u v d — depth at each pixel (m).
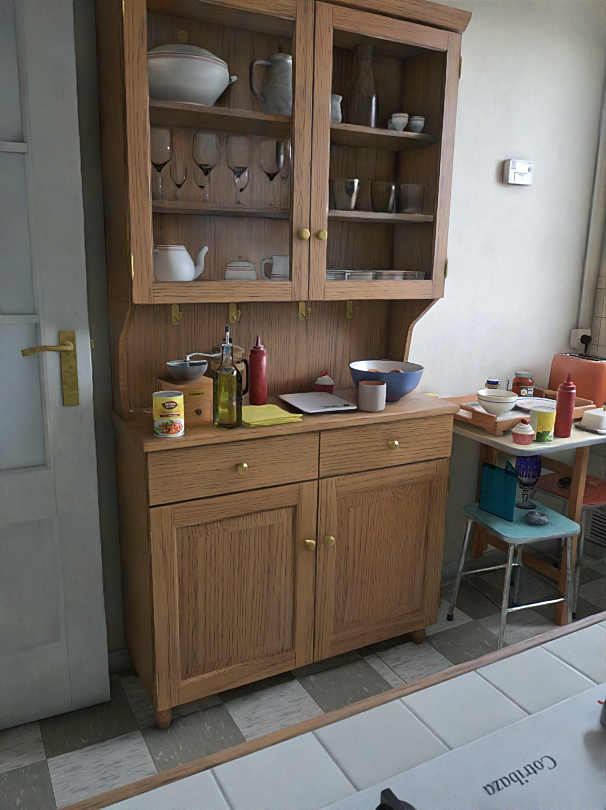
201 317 1.914
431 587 2.136
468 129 2.257
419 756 0.567
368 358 2.231
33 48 1.459
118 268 1.638
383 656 2.156
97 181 1.723
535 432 2.015
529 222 2.486
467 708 0.629
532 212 2.482
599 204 2.648
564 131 2.471
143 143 1.490
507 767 0.545
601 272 2.726
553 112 2.425
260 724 1.832
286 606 1.874
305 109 1.659
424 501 2.044
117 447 1.849
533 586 2.632
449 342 2.425
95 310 1.793
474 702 0.638
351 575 1.962
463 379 2.498
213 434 1.632
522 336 2.600
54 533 1.730
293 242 1.724
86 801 0.512
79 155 1.550
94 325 1.800
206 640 1.766
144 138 1.489
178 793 0.523
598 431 2.120
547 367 2.709
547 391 2.443
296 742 0.581
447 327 2.404
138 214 1.519
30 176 1.516
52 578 1.758
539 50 2.330
